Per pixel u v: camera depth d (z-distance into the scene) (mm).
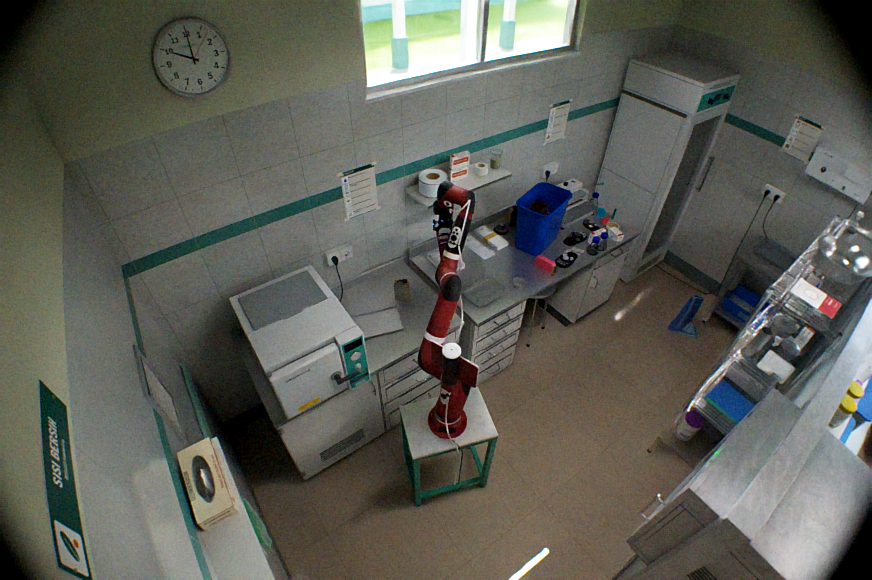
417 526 2534
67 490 596
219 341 2456
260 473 2764
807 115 2685
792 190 2989
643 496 2626
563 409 3098
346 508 2610
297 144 2045
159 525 909
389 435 2964
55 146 1448
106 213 1704
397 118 2283
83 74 1375
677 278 4086
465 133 2622
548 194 3012
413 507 2616
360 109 2128
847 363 1381
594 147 3521
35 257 888
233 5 1540
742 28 2800
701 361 3379
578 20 2644
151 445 1149
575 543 2442
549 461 2819
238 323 2462
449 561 2390
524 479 2735
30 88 1286
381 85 2169
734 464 1266
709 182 3543
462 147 2675
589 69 2922
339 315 2069
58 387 743
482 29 2307
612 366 3364
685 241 3971
